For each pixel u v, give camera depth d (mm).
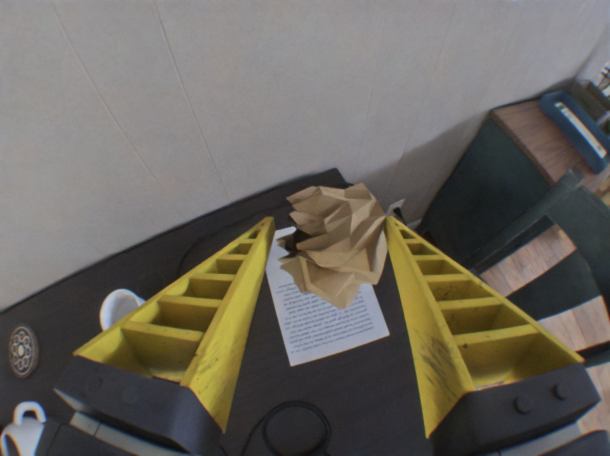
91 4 159
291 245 148
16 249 335
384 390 376
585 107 668
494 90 594
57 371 362
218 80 319
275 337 419
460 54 437
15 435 201
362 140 569
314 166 577
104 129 289
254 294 100
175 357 67
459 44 411
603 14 381
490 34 405
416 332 78
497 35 411
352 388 380
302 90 393
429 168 843
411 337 83
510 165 676
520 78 585
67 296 437
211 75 308
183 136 368
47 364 365
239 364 79
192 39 254
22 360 348
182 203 488
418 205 1112
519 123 632
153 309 75
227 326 72
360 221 126
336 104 448
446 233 1118
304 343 414
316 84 393
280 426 352
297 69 356
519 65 529
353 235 116
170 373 72
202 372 54
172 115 330
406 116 555
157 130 337
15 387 324
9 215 280
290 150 502
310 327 426
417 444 329
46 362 366
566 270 393
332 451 332
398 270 105
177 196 467
